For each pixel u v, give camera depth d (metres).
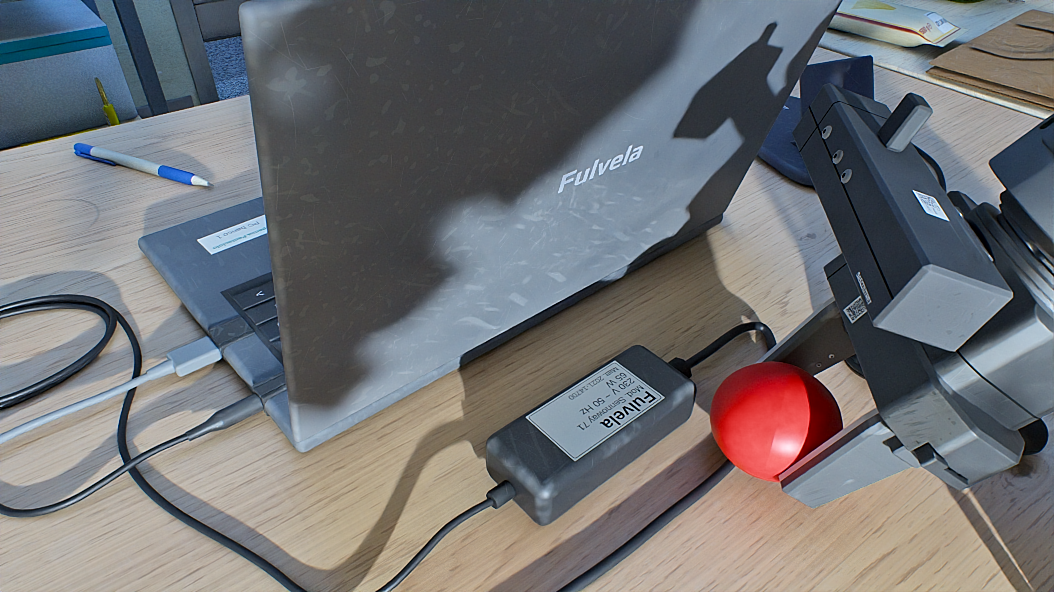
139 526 0.327
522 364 0.411
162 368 0.391
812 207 0.548
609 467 0.338
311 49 0.198
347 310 0.296
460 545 0.321
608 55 0.290
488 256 0.341
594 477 0.332
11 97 1.739
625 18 0.280
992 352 0.257
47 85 1.771
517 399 0.390
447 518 0.332
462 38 0.231
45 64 1.748
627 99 0.323
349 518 0.331
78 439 0.366
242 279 0.449
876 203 0.240
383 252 0.284
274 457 0.358
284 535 0.324
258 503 0.337
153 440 0.365
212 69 2.718
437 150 0.262
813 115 0.301
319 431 0.355
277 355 0.396
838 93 0.295
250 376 0.384
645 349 0.382
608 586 0.307
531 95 0.275
